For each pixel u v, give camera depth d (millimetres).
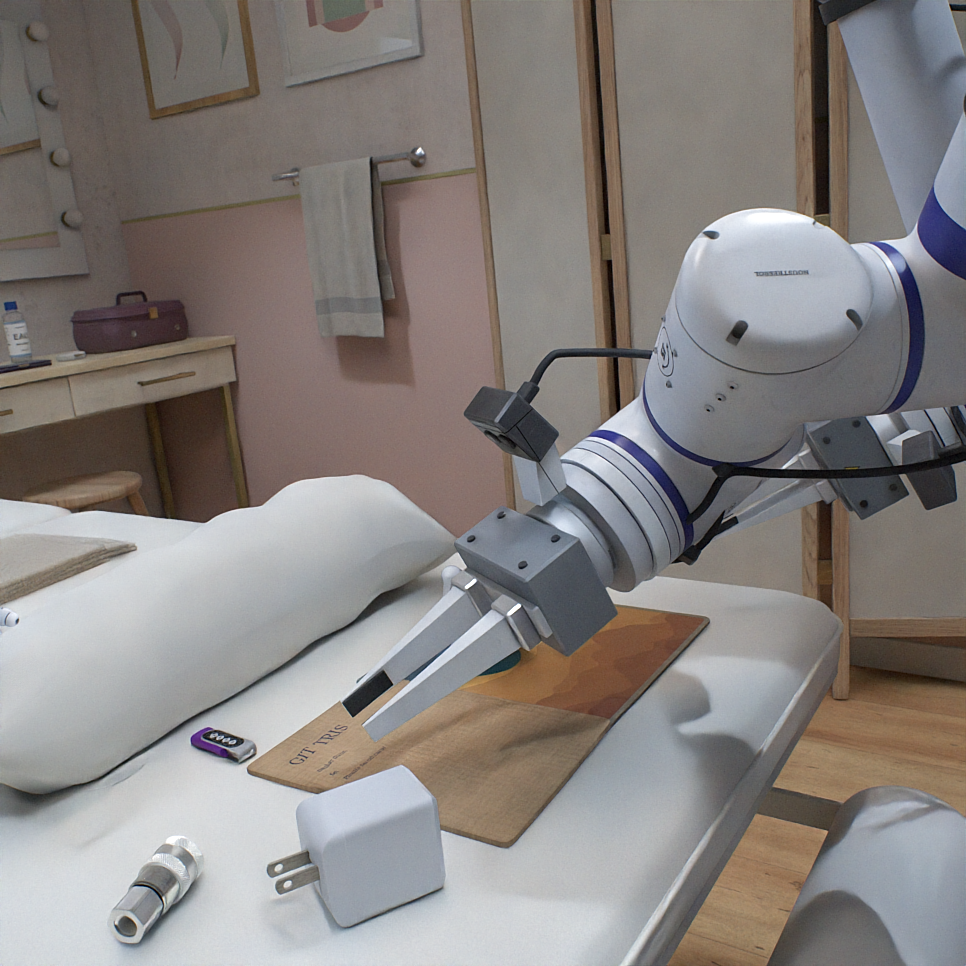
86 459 2935
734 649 776
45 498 2353
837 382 515
